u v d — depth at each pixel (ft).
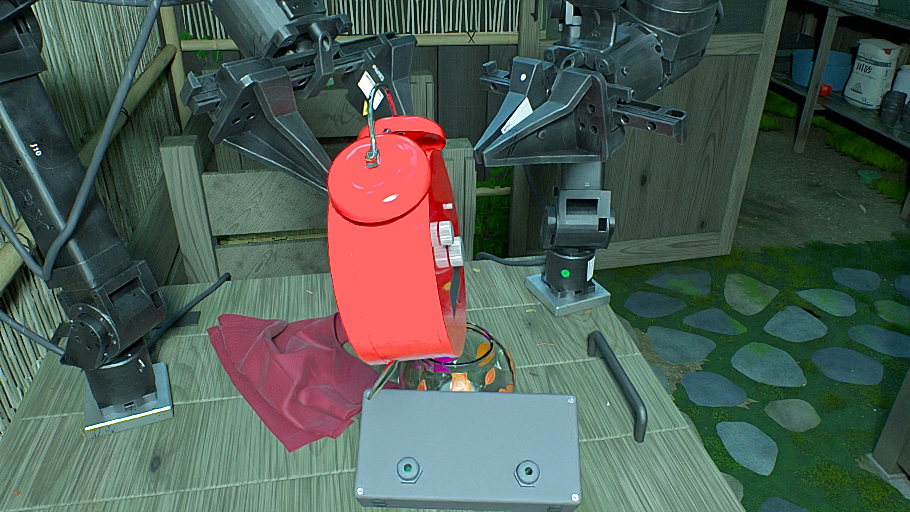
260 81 1.190
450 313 1.250
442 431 1.974
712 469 2.150
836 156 12.208
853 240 9.432
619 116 1.421
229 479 2.093
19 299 3.315
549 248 2.826
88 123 4.447
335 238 1.154
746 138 8.081
